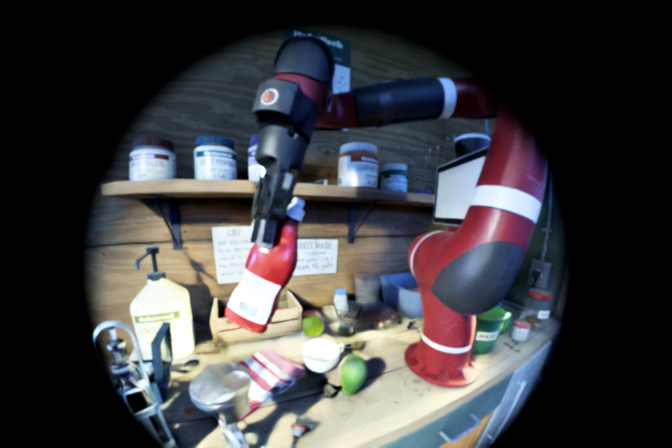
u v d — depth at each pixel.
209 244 0.756
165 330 0.443
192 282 0.761
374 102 0.406
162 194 0.529
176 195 0.580
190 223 0.717
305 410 0.445
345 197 0.667
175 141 0.640
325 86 0.307
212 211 0.735
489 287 0.297
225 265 0.788
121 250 0.647
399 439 0.415
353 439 0.379
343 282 1.000
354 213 0.936
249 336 0.686
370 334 0.757
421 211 1.079
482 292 0.302
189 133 0.651
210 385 0.288
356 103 0.412
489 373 0.540
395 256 1.080
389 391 0.500
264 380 0.515
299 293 0.929
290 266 0.325
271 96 0.256
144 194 0.497
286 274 0.326
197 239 0.737
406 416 0.427
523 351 0.620
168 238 0.699
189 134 0.651
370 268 1.039
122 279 0.665
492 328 0.587
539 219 0.881
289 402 0.465
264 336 0.710
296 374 0.531
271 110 0.264
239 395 0.283
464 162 0.457
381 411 0.443
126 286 0.675
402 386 0.515
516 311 0.924
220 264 0.780
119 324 0.276
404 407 0.451
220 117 0.674
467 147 0.442
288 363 0.573
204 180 0.509
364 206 0.952
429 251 0.407
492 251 0.287
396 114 0.419
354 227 0.951
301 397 0.483
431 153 1.026
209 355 0.611
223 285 0.805
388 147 0.931
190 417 0.399
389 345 0.692
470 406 0.511
